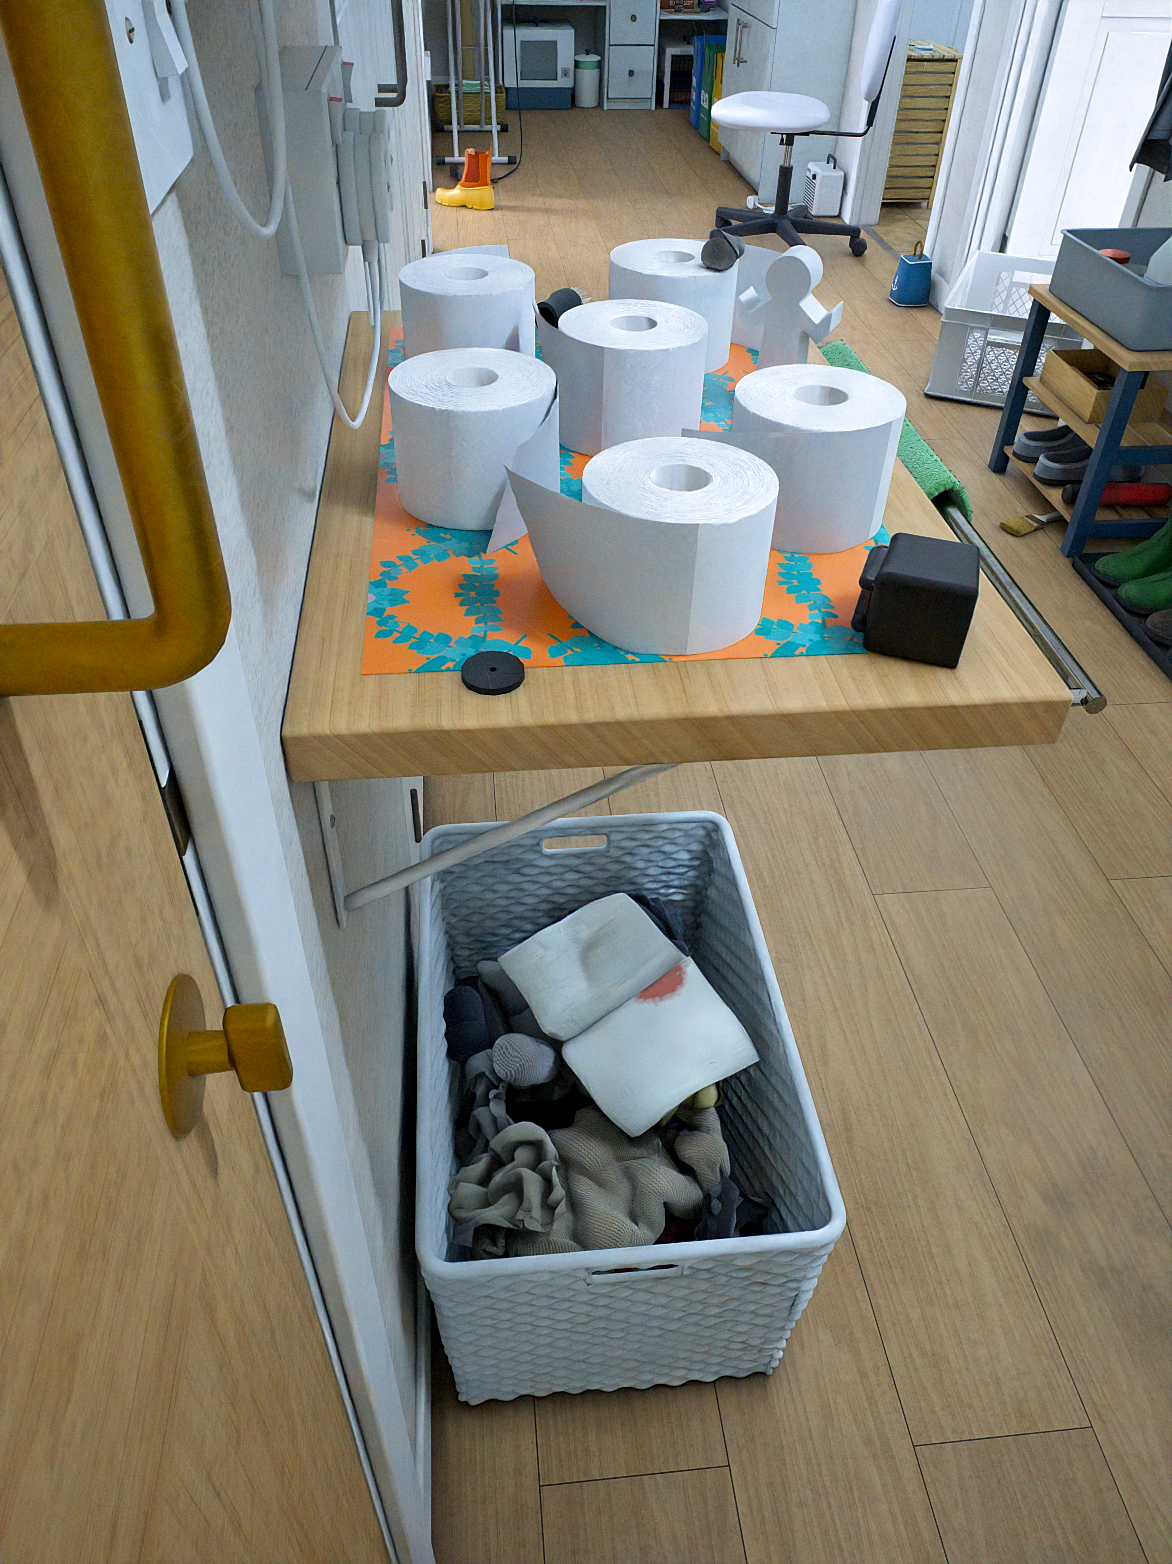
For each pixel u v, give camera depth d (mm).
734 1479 1107
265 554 514
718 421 803
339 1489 594
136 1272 286
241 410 475
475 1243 1069
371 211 605
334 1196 530
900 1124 1415
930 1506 1092
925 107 4623
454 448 638
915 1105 1437
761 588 581
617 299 852
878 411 632
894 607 559
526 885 1404
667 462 576
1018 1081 1467
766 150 4777
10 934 221
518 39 6201
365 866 873
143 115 312
